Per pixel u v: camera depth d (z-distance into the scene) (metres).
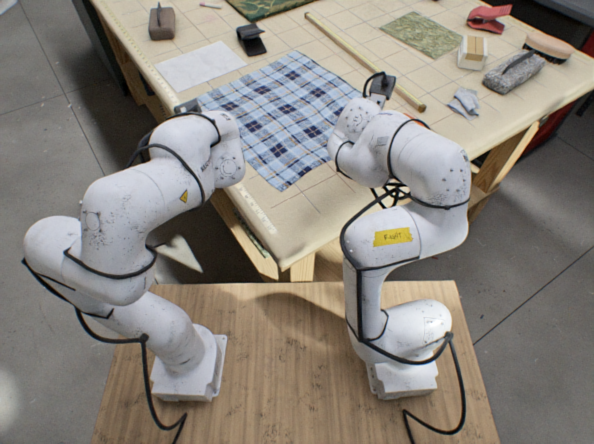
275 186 0.873
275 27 1.283
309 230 0.805
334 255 1.435
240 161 0.604
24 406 1.400
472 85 1.098
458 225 0.492
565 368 1.480
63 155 2.145
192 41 1.231
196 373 0.748
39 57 2.706
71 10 3.096
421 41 1.225
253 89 1.084
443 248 0.506
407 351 0.596
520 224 1.875
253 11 1.312
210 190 0.545
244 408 0.780
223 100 1.055
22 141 2.210
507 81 1.043
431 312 0.607
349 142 0.647
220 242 1.811
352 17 1.322
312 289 0.934
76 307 0.607
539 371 1.474
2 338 1.545
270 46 1.215
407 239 0.481
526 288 1.676
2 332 1.559
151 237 1.827
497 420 1.375
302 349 0.849
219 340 0.856
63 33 2.893
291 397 0.792
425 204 0.478
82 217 0.411
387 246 0.478
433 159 0.454
